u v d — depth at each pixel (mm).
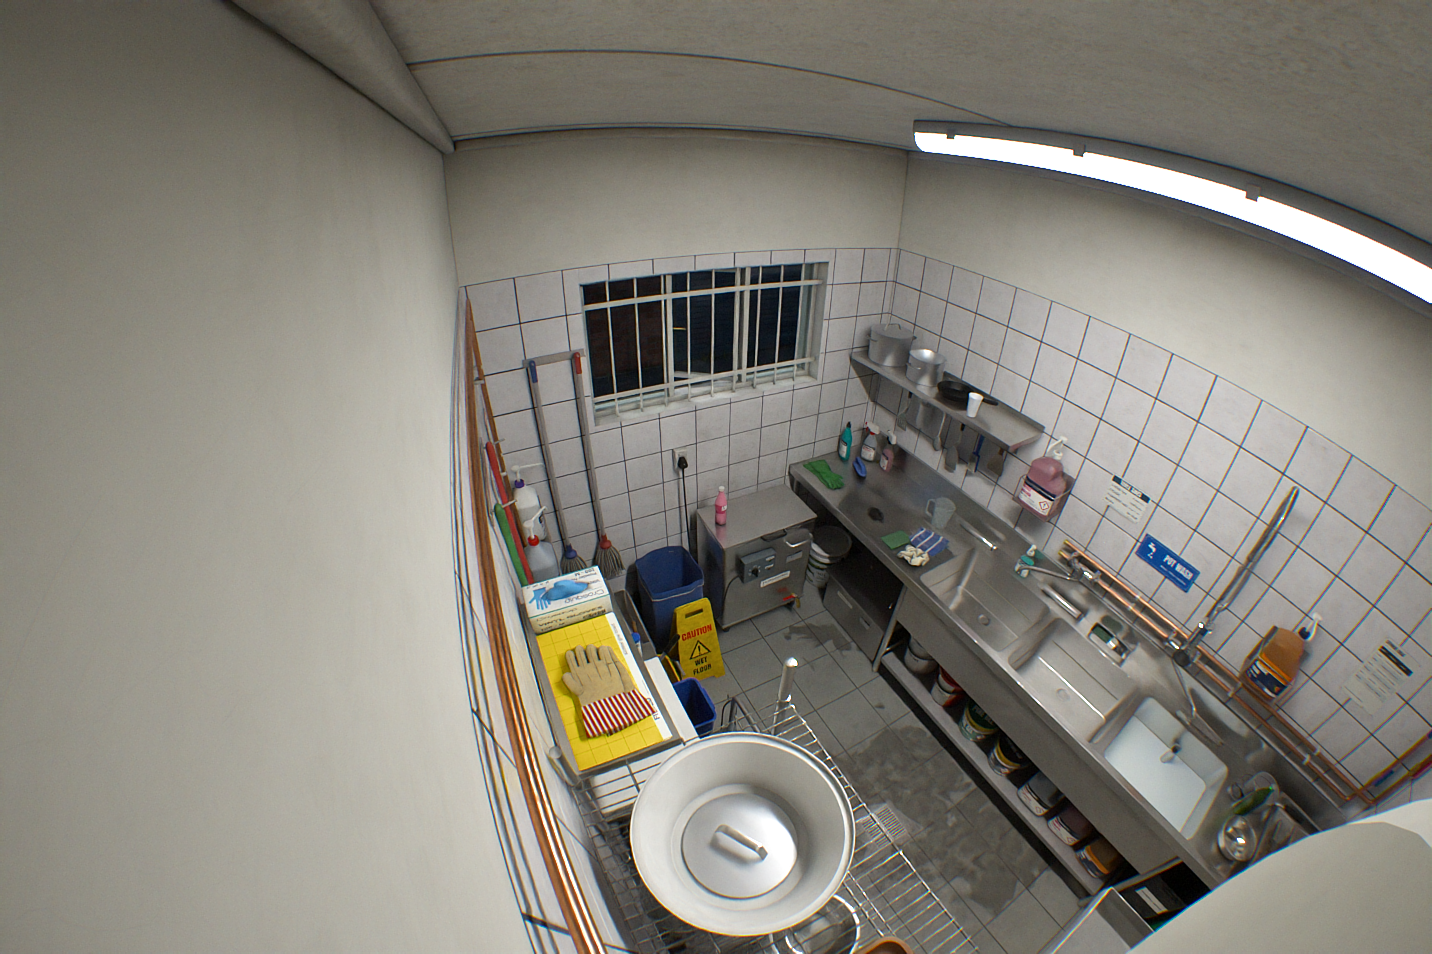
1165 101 332
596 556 2720
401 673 258
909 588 2331
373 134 409
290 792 102
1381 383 757
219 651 96
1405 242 257
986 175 2025
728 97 933
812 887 613
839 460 3192
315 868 92
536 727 774
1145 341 1581
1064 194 1710
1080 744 1493
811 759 775
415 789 203
